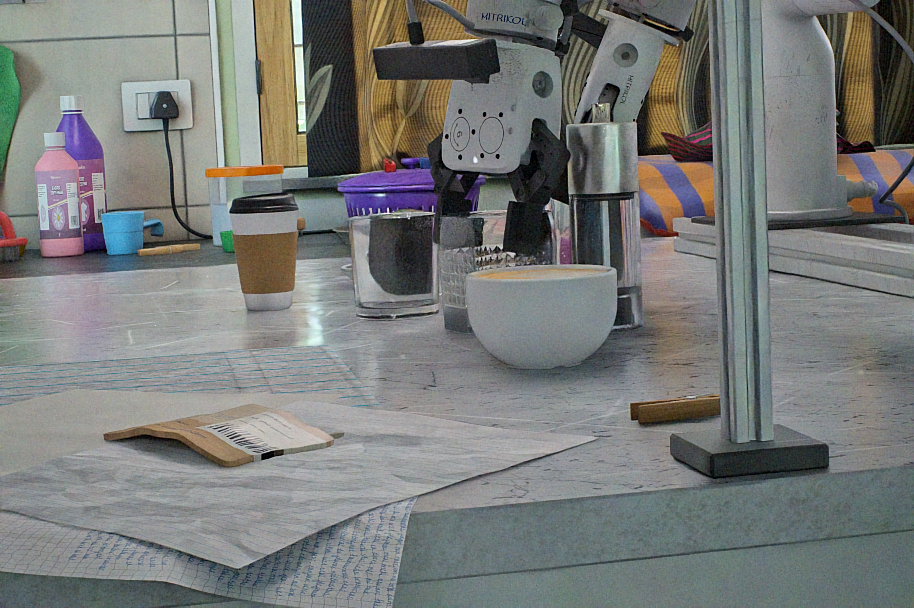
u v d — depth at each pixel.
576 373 1.161
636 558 0.798
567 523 0.789
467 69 1.307
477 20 1.380
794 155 1.871
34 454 0.924
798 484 0.811
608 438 0.927
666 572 0.812
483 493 0.806
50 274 2.467
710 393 0.983
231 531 0.750
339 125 2.954
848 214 1.889
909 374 1.091
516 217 1.364
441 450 0.903
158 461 0.900
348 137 2.961
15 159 2.996
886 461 0.834
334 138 2.956
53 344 1.457
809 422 0.945
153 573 0.713
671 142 2.674
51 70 2.994
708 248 1.984
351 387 1.118
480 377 1.164
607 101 1.453
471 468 0.860
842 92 3.138
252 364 1.248
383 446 0.921
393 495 0.805
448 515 0.777
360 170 2.987
